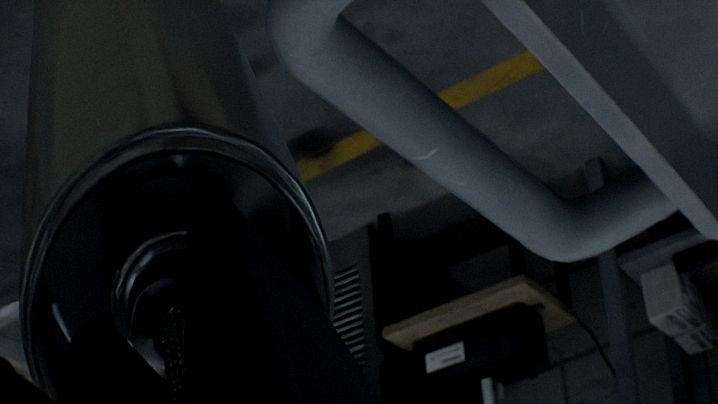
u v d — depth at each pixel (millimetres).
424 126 574
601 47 569
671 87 670
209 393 66
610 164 2631
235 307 70
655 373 2904
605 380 2982
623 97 580
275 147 100
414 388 2763
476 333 2563
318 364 77
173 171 107
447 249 2927
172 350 91
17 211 2533
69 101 107
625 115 575
